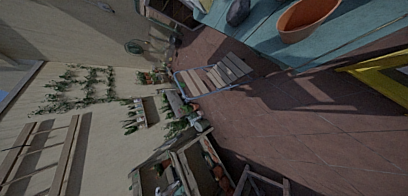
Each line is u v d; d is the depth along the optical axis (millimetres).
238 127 1150
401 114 423
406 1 130
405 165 433
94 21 1318
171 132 1452
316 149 651
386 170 469
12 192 673
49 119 1032
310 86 628
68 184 793
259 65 856
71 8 1133
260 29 274
